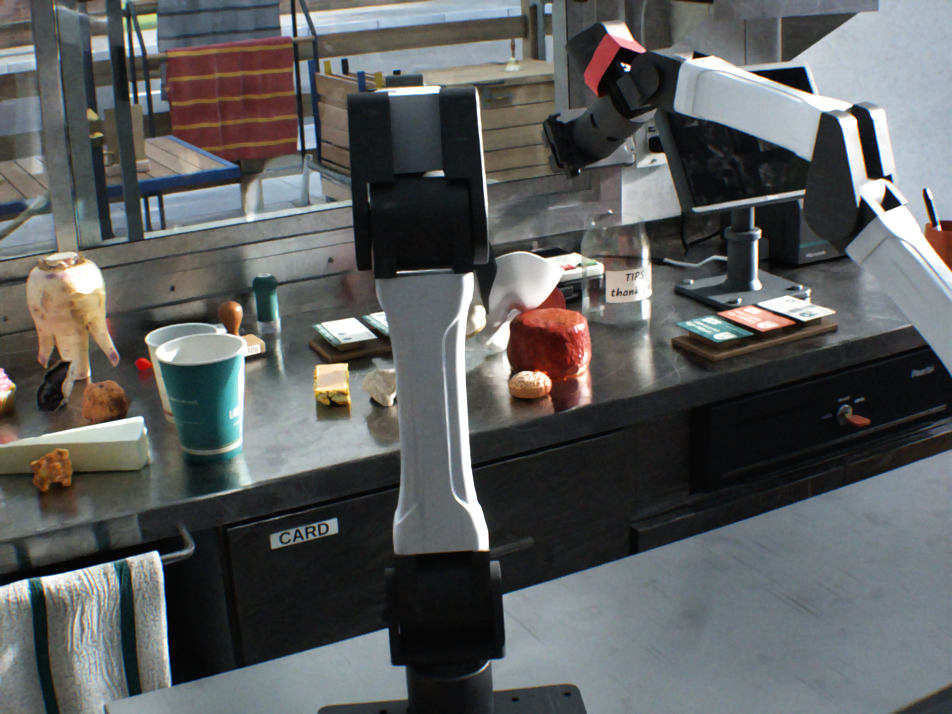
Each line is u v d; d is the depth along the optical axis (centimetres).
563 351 148.3
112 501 123.3
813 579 116.3
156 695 103.2
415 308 90.9
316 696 102.8
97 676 118.3
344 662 107.5
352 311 177.0
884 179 129.6
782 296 171.9
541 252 185.7
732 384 150.3
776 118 131.2
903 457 167.7
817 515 128.3
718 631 109.1
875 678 100.3
